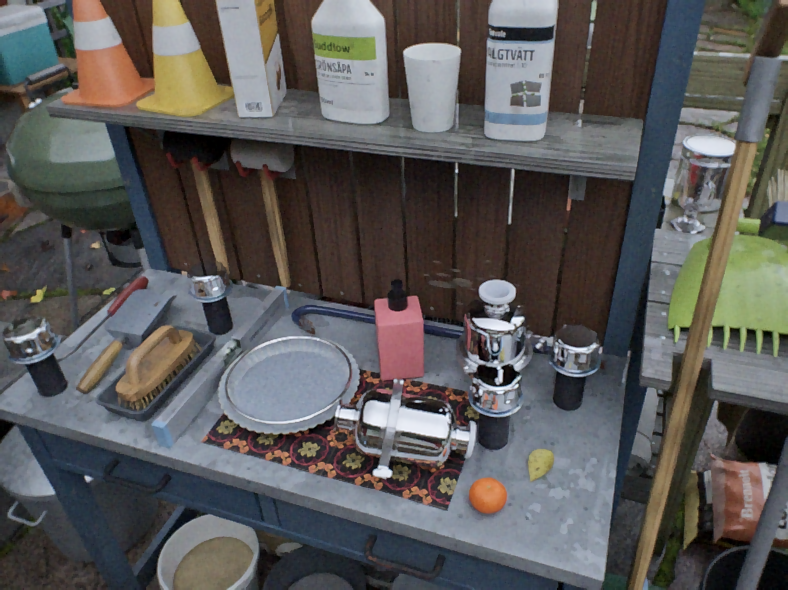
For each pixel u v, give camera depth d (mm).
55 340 1128
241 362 1176
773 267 951
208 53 1125
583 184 1028
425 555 988
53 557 1798
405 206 1170
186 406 1070
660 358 882
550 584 922
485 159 879
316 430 1065
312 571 1603
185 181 1312
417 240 1203
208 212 1274
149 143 1287
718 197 1493
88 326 1317
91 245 3137
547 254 1127
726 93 1043
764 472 1678
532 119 869
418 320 1087
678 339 912
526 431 1048
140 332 1283
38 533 1861
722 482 1717
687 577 1681
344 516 961
